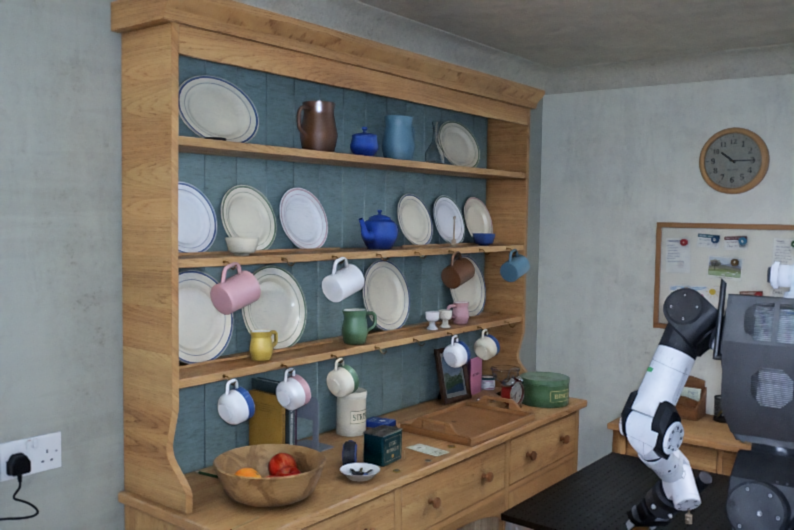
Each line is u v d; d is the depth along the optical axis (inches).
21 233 70.18
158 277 73.94
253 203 89.37
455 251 110.19
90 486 76.83
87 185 75.03
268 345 84.17
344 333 95.95
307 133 90.56
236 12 75.07
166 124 72.28
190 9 71.69
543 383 115.79
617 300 139.26
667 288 133.40
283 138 93.00
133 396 77.26
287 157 86.78
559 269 145.93
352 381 89.51
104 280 76.98
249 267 89.84
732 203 126.66
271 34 80.03
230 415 76.56
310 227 95.82
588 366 143.14
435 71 102.09
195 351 81.93
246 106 86.90
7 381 69.82
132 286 76.60
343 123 101.24
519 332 126.89
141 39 74.16
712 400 129.81
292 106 93.89
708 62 126.76
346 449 86.89
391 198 109.82
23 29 69.32
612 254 139.50
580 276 143.41
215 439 87.14
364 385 107.21
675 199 132.27
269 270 91.63
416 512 88.51
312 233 95.84
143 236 75.15
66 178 73.31
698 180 129.82
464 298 123.80
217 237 85.97
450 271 106.80
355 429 99.42
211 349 83.41
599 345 141.68
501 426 101.78
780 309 62.41
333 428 102.63
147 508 75.26
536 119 145.02
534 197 145.89
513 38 117.58
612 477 105.58
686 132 130.69
